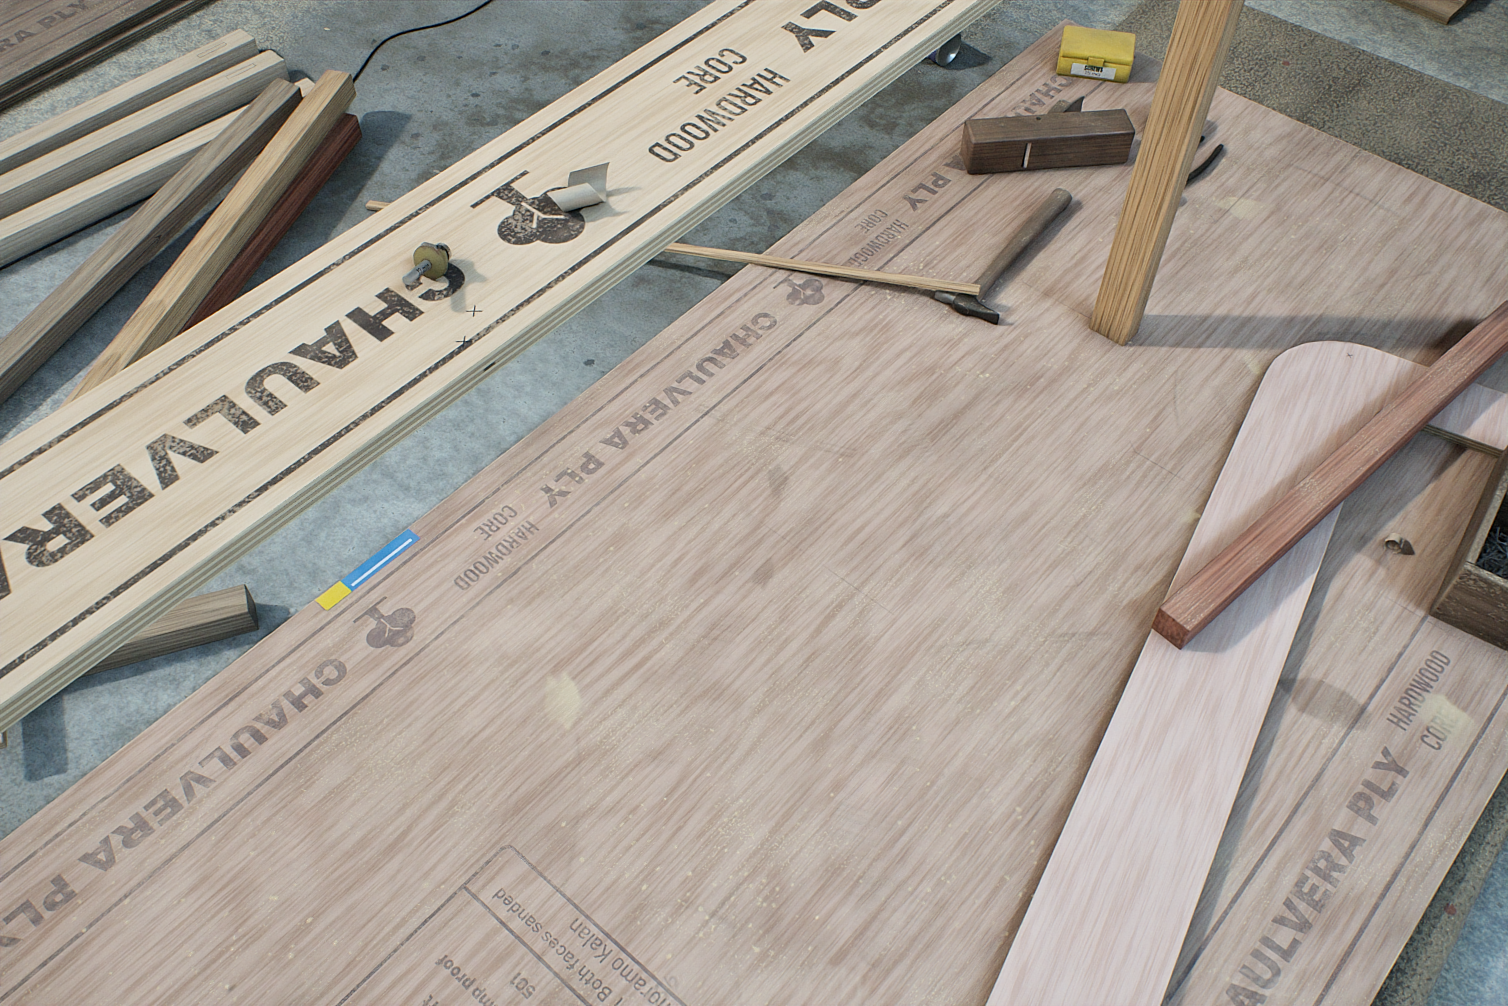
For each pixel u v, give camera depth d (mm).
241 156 2242
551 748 1562
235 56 2462
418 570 1716
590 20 2591
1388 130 2313
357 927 1432
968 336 1979
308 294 849
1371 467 1761
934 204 2162
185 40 2541
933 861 1480
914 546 1743
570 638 1654
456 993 1390
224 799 1521
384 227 888
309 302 844
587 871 1471
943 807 1519
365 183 2288
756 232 2217
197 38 2545
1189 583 1633
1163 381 1925
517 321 835
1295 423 1853
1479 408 1872
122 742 1638
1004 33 2571
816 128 971
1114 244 1861
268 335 826
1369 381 1902
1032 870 1474
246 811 1513
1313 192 2184
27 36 2482
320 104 2275
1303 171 2216
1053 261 2080
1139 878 1451
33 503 745
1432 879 1471
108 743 1637
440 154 2338
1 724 674
